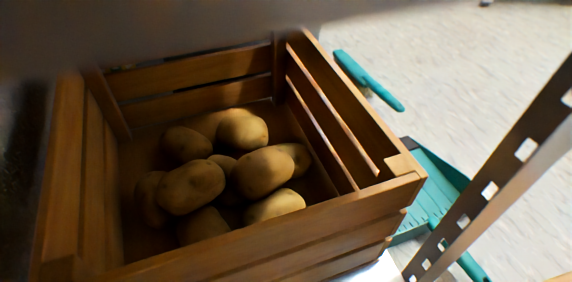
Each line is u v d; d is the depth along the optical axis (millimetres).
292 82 570
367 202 292
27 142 384
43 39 61
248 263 307
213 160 484
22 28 59
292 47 525
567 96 845
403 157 310
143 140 579
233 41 74
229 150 565
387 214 344
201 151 511
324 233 307
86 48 64
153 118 585
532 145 730
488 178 261
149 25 65
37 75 65
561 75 193
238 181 432
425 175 298
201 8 66
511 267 546
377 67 923
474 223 250
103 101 502
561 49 992
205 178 416
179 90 616
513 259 555
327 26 80
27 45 61
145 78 524
